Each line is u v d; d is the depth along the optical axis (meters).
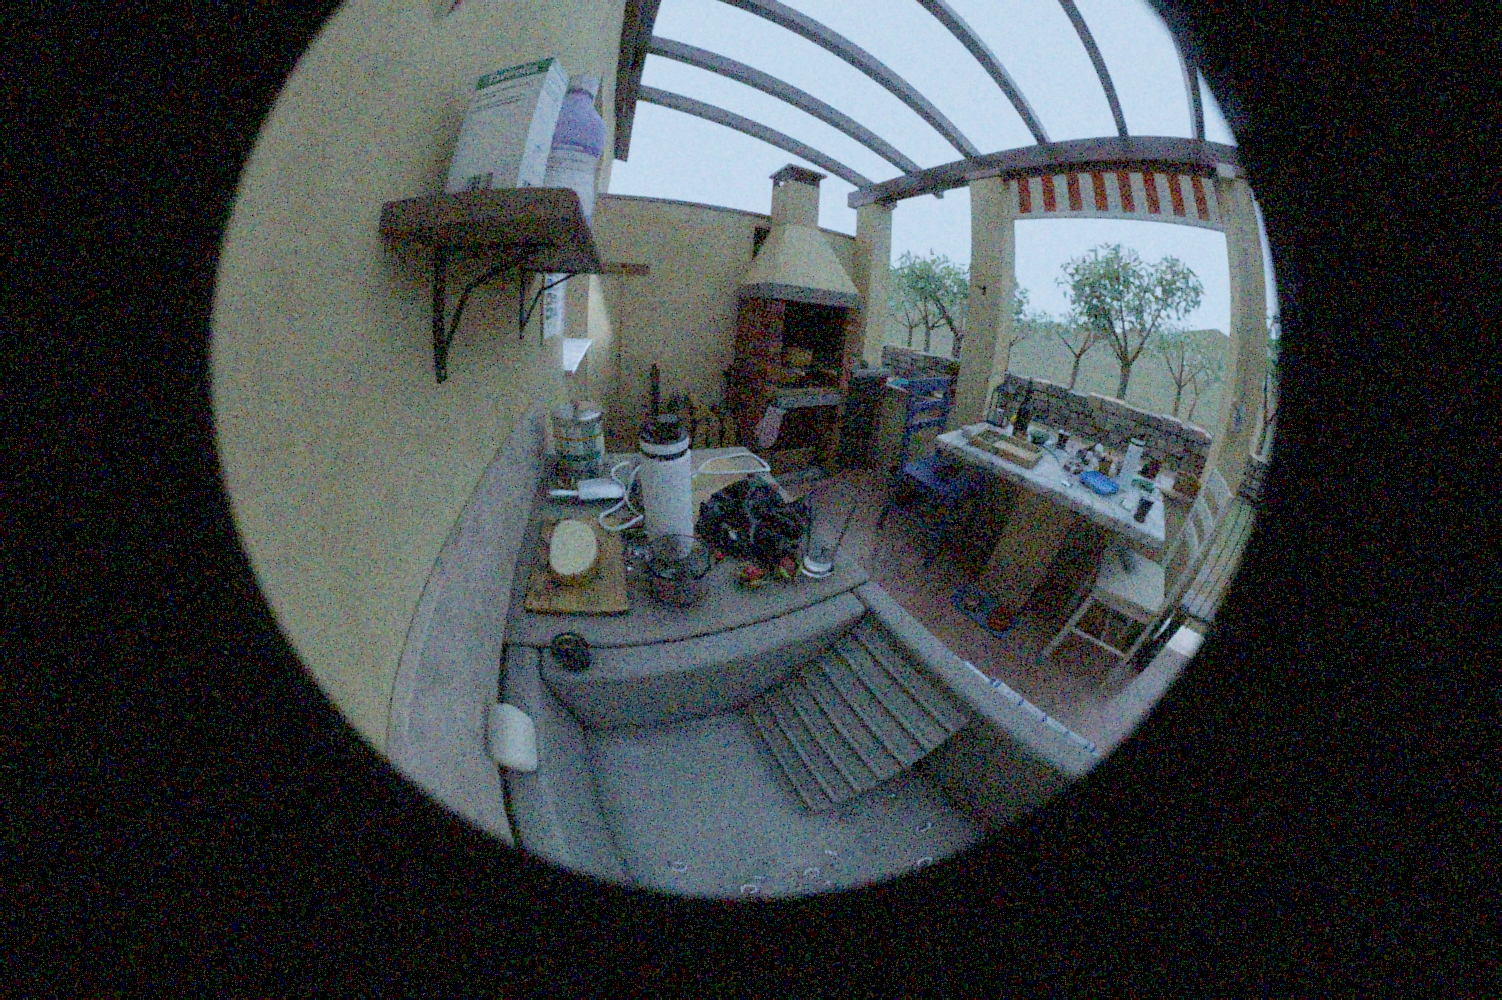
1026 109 0.924
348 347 0.104
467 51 0.136
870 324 2.710
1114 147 0.619
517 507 0.429
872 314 2.701
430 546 0.176
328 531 0.053
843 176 2.614
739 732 0.285
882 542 1.619
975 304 1.706
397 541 0.127
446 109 0.156
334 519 0.062
